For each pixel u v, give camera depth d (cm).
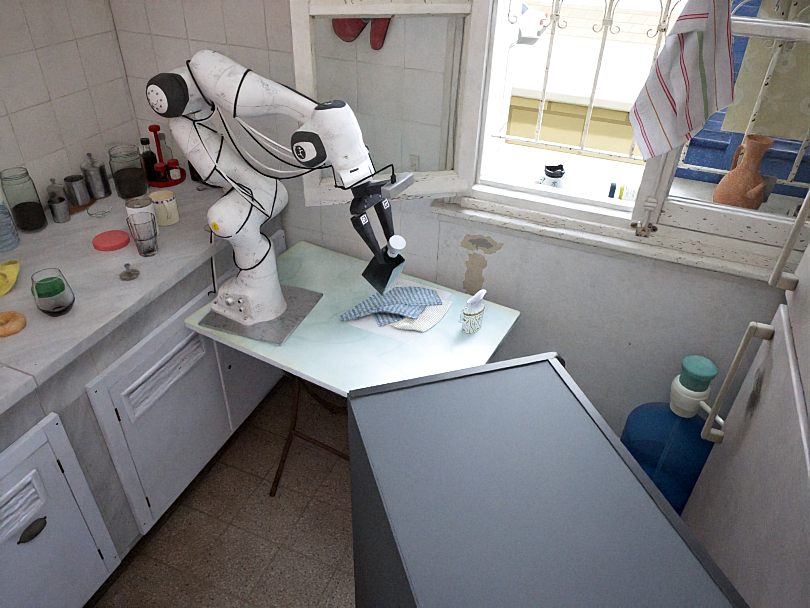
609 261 181.0
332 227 214.3
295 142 136.4
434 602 69.9
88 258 173.5
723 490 137.6
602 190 193.8
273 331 172.9
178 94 143.8
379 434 90.7
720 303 174.5
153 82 143.5
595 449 89.3
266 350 167.5
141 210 176.7
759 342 176.1
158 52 203.6
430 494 82.1
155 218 182.1
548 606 69.8
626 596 71.0
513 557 74.8
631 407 205.9
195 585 189.9
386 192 130.4
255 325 175.0
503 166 208.1
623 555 75.4
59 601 160.4
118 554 182.2
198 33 193.8
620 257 176.8
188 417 194.5
